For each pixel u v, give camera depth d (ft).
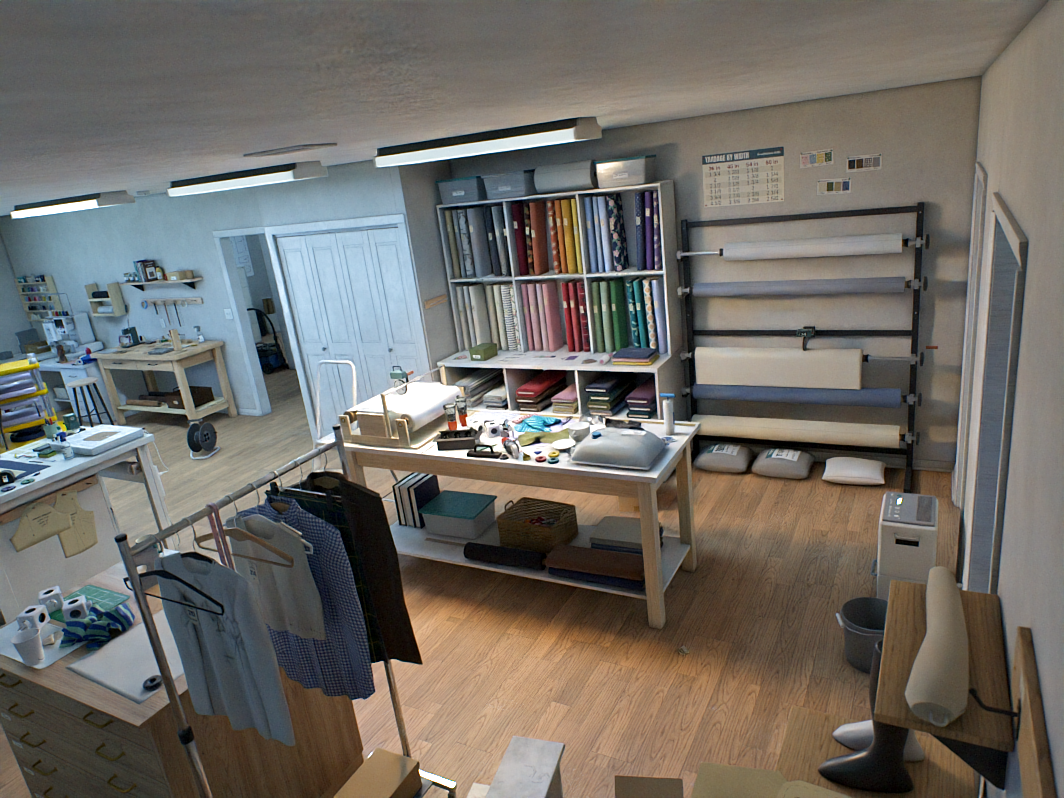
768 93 11.227
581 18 3.319
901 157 15.187
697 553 14.677
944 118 14.622
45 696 8.451
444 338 20.435
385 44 3.356
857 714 10.181
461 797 9.635
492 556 13.941
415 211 19.049
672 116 15.309
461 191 19.213
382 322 20.397
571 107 8.932
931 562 11.368
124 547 6.119
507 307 19.886
